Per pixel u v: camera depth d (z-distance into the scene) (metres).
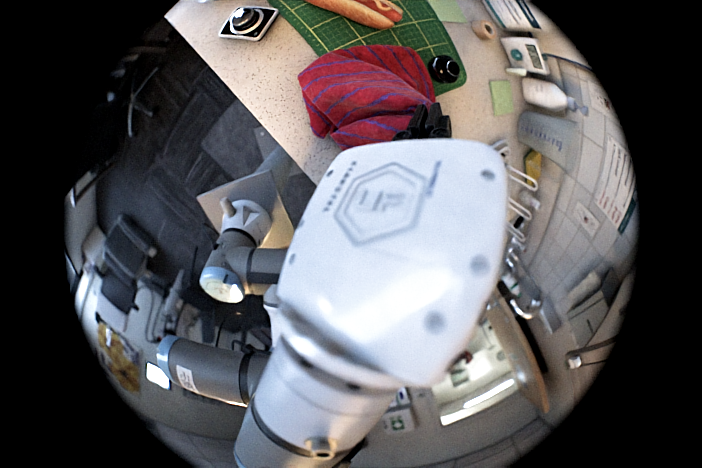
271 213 0.397
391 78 0.148
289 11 0.097
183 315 1.434
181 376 0.066
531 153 0.286
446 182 0.057
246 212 0.346
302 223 0.092
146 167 0.728
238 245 0.285
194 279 1.644
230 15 0.064
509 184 0.327
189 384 0.067
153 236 1.127
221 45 0.105
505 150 0.283
